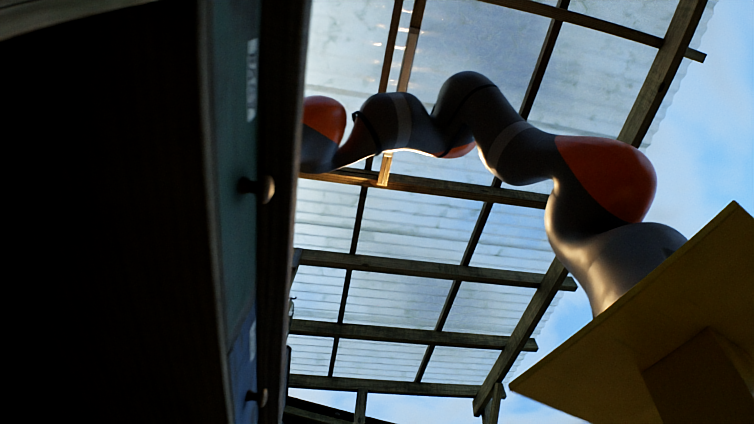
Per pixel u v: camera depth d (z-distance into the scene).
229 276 0.473
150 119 0.324
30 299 0.477
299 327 2.585
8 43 0.291
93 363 0.543
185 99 0.312
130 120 0.325
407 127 0.897
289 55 0.436
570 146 0.730
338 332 2.605
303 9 0.408
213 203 0.379
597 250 0.587
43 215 0.393
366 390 2.961
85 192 0.372
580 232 0.693
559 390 0.496
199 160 0.342
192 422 0.608
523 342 2.523
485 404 2.941
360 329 2.656
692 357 0.415
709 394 0.378
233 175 0.421
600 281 0.550
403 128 0.893
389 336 2.649
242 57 0.378
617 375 0.472
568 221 0.716
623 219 0.670
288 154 0.504
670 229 0.545
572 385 0.489
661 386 0.434
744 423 0.330
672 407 0.409
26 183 0.372
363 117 0.892
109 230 0.397
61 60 0.298
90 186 0.367
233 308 0.515
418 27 1.509
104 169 0.355
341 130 0.861
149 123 0.326
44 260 0.432
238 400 0.635
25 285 0.462
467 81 0.923
